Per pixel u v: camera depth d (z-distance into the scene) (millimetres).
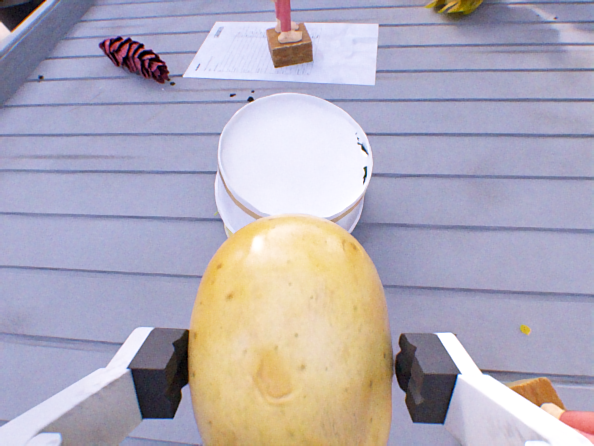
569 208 293
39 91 465
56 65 502
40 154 388
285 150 253
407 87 405
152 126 401
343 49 462
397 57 443
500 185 313
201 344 74
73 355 254
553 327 238
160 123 403
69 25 565
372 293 82
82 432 64
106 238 313
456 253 277
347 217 249
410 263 275
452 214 299
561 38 441
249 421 66
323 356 69
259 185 237
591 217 286
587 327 237
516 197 304
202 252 297
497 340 237
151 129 398
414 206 307
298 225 84
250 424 66
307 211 232
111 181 354
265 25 517
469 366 75
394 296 261
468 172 324
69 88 463
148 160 368
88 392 65
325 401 67
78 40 542
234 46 489
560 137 346
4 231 327
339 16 517
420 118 372
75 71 487
